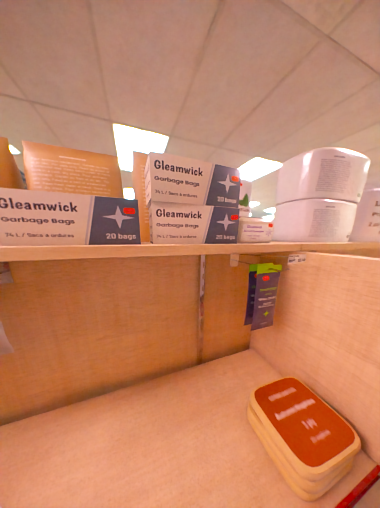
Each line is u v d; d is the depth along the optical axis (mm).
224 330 592
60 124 1624
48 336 384
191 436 359
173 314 496
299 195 540
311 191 518
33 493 278
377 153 2123
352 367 345
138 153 437
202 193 339
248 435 362
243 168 2621
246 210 548
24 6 787
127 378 490
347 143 1905
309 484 261
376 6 776
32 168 350
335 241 585
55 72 1105
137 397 444
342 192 531
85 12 806
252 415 363
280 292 503
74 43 937
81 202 267
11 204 239
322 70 1075
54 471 304
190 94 1267
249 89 1219
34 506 264
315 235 547
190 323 528
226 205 368
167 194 312
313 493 261
